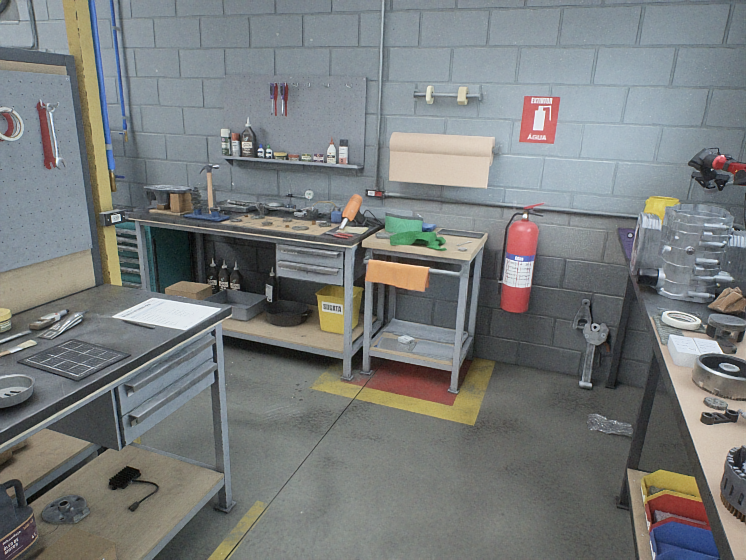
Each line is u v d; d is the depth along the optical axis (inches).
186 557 77.73
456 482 95.56
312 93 139.23
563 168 123.78
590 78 116.66
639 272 76.75
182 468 85.17
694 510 76.12
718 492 35.82
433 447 105.29
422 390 126.62
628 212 121.61
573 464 101.68
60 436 92.11
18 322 68.68
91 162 79.91
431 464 100.19
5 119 65.77
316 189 147.62
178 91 154.23
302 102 140.92
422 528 84.73
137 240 141.27
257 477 94.99
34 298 73.84
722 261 72.75
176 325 69.47
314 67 137.88
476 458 102.41
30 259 71.54
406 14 126.25
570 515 88.64
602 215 122.68
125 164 168.63
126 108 162.39
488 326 141.48
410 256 120.23
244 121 148.56
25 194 69.58
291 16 136.17
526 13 117.44
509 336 140.06
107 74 161.23
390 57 130.41
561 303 132.82
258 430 108.74
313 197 148.65
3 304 69.78
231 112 149.19
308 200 149.62
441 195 135.87
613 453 105.46
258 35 140.75
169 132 159.36
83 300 77.00
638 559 71.32
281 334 136.56
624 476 90.14
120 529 72.60
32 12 164.50
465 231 134.34
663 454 105.72
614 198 121.83
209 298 149.68
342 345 131.49
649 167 117.54
